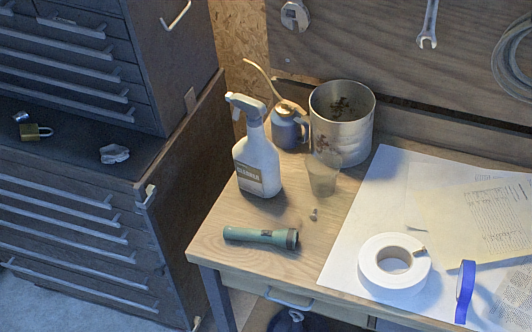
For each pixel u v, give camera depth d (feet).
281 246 4.957
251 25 5.935
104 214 5.697
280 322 6.807
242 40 6.115
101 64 4.884
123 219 5.656
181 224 6.049
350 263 4.951
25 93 5.282
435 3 4.370
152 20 4.653
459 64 4.900
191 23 5.189
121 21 4.455
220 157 6.446
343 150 5.343
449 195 5.332
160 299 6.824
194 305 6.993
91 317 7.870
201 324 7.810
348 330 6.900
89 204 5.639
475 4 4.469
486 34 4.624
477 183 5.406
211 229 5.146
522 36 4.296
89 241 6.244
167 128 5.318
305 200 5.316
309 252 5.017
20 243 6.830
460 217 5.201
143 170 5.179
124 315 7.884
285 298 5.348
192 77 5.467
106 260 6.472
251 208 5.268
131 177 5.137
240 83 6.586
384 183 5.413
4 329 7.784
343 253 5.004
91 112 5.417
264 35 5.977
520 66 4.743
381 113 5.563
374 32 4.921
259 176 5.067
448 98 5.193
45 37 4.681
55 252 6.724
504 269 4.919
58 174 5.412
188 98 5.464
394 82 5.244
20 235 6.662
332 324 6.942
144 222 5.575
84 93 5.241
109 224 5.529
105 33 4.602
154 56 4.814
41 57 4.866
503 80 4.887
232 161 6.778
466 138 5.473
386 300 4.762
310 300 5.230
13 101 5.626
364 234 5.109
